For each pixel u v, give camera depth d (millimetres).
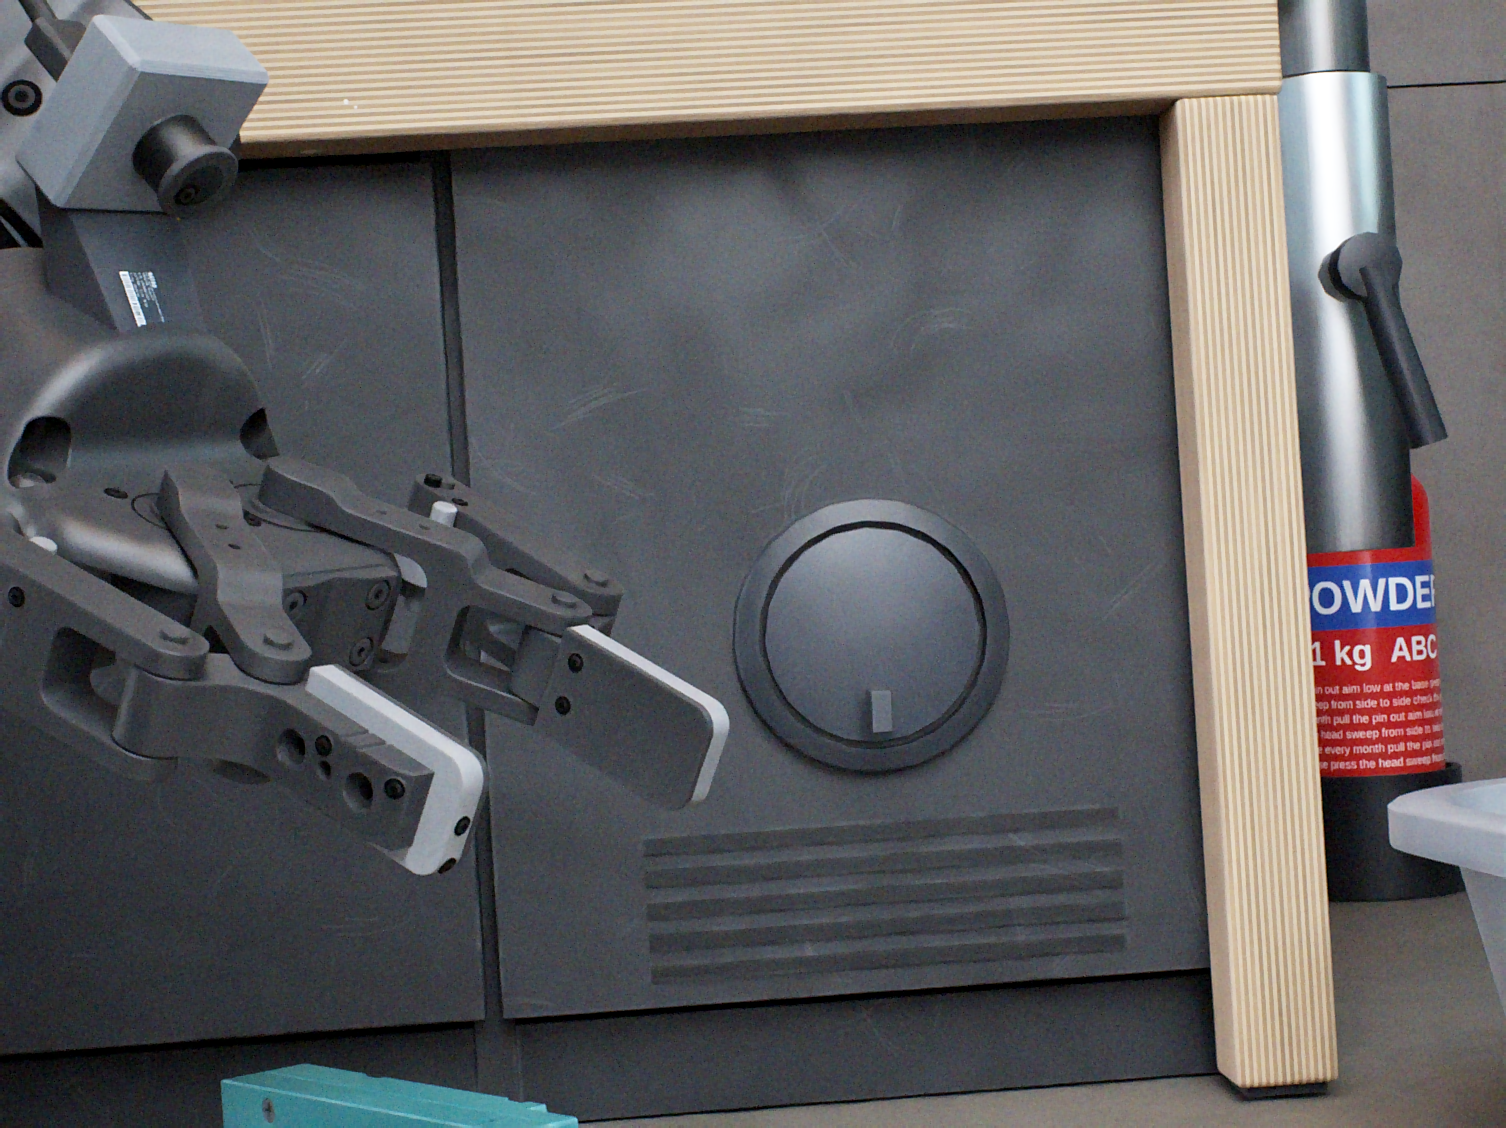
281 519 520
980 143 1024
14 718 996
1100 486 1027
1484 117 1656
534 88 972
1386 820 1521
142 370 516
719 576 1016
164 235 534
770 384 1018
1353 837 1526
